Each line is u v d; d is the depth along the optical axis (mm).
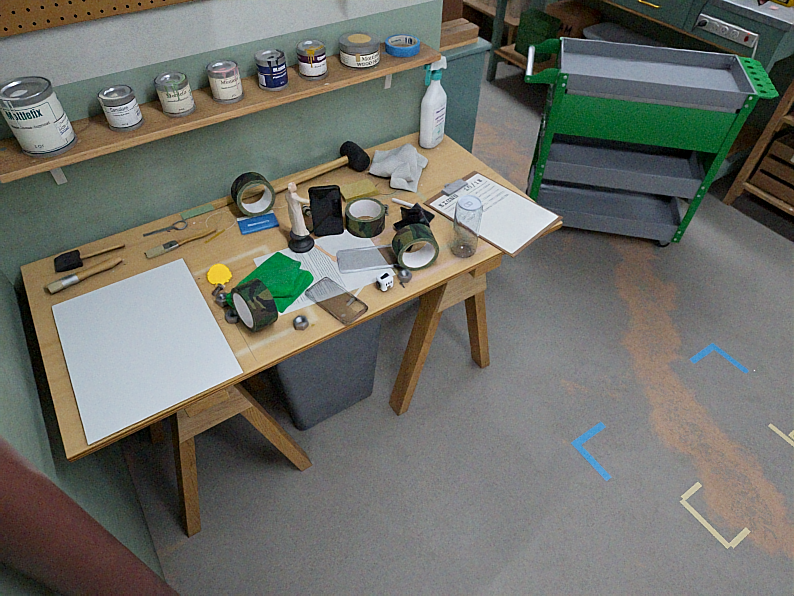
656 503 1661
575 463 1749
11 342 1126
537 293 2271
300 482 1694
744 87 1973
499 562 1539
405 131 1766
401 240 1246
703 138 2027
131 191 1372
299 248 1333
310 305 1222
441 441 1797
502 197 1503
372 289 1259
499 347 2071
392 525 1607
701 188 2170
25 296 1392
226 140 1429
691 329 2145
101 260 1315
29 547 581
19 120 1025
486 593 1483
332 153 1655
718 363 2032
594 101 2017
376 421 1845
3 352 1046
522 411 1879
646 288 2299
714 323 2169
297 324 1162
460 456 1761
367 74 1367
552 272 2359
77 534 642
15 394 1003
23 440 935
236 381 1093
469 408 1885
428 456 1760
